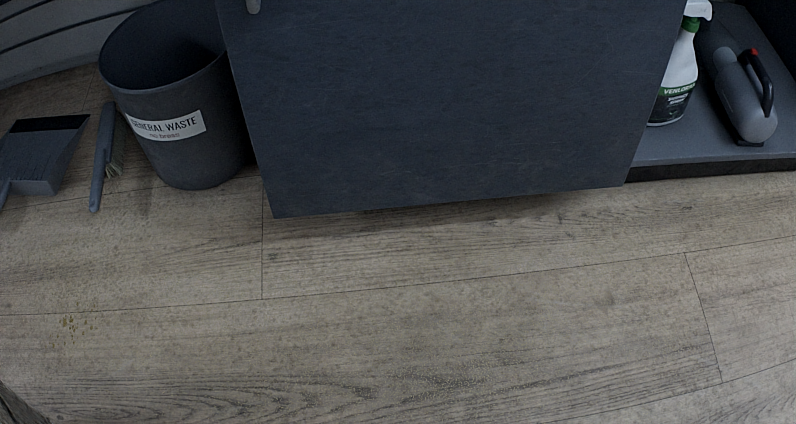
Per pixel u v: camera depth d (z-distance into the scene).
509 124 0.809
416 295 0.974
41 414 0.788
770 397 0.845
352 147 0.816
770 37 1.189
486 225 1.042
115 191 1.097
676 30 0.685
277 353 0.923
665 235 1.024
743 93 0.952
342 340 0.934
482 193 0.928
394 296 0.973
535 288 0.976
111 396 0.878
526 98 0.771
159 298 0.974
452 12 0.650
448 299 0.969
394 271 0.997
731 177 1.094
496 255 1.010
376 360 0.916
